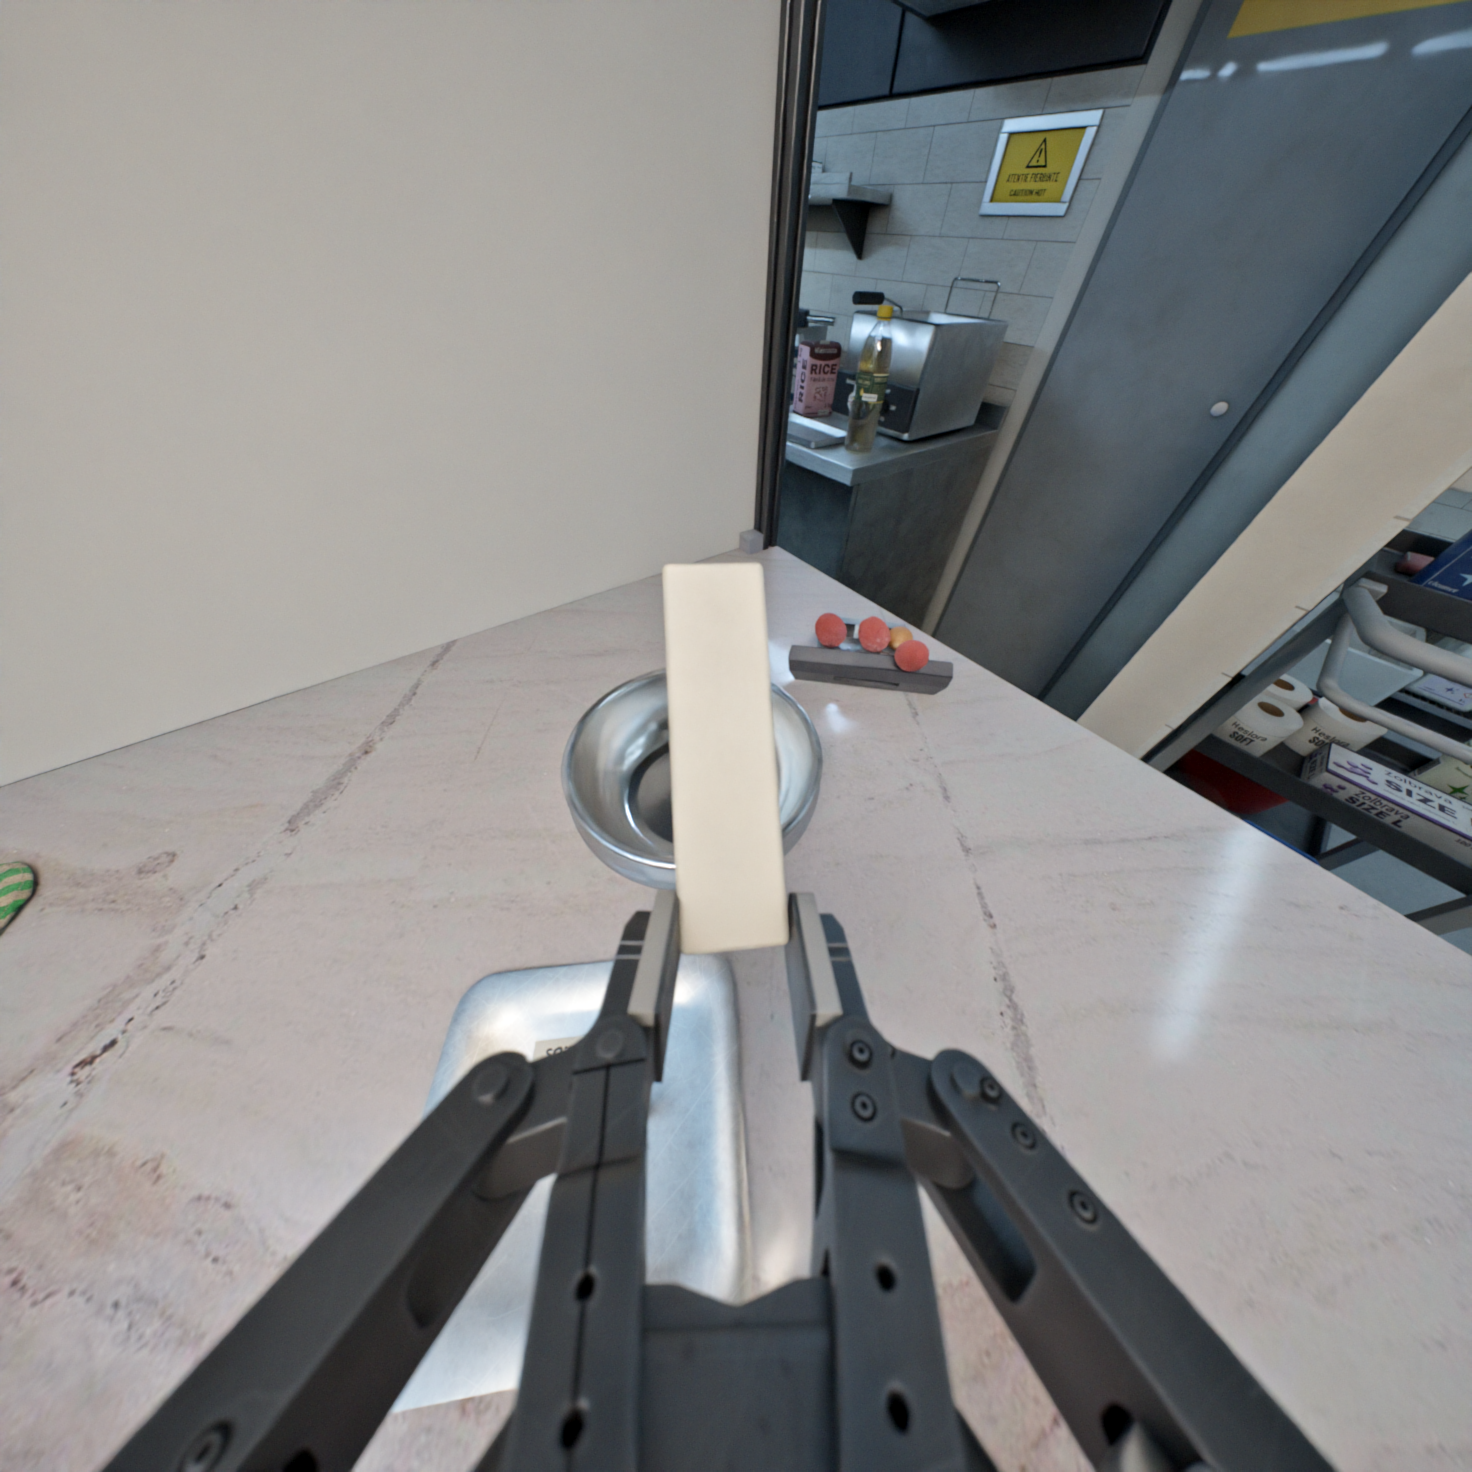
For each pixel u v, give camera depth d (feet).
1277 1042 0.933
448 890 1.050
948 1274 0.693
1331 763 2.852
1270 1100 0.866
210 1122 0.761
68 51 0.733
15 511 0.946
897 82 3.944
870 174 4.407
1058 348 3.906
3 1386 0.583
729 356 1.718
